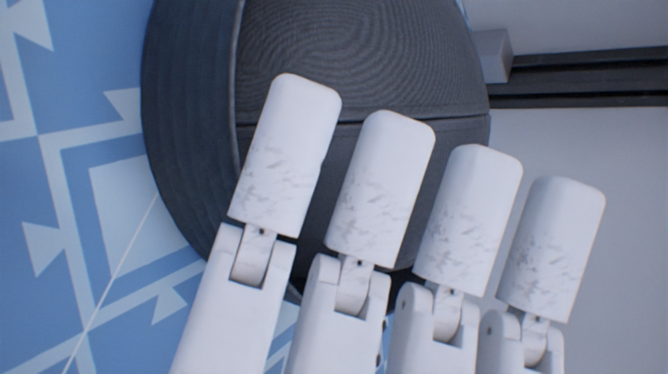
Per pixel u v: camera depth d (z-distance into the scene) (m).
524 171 0.500
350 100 0.184
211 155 0.170
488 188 0.102
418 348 0.096
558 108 0.519
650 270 0.408
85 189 0.183
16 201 0.164
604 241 0.434
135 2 0.195
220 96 0.160
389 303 0.268
